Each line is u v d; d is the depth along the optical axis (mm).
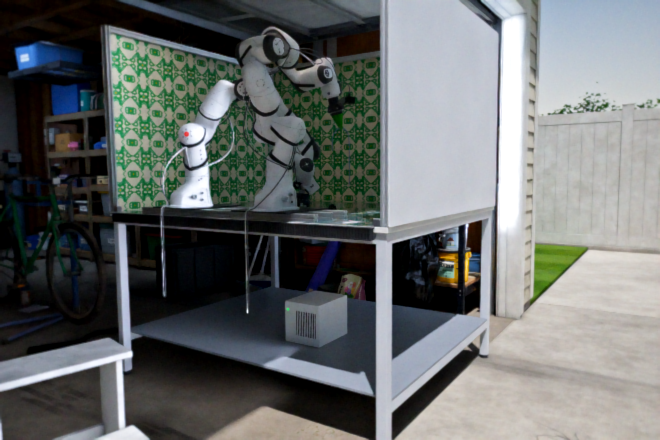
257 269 4749
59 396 2412
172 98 2903
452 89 2182
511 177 3569
